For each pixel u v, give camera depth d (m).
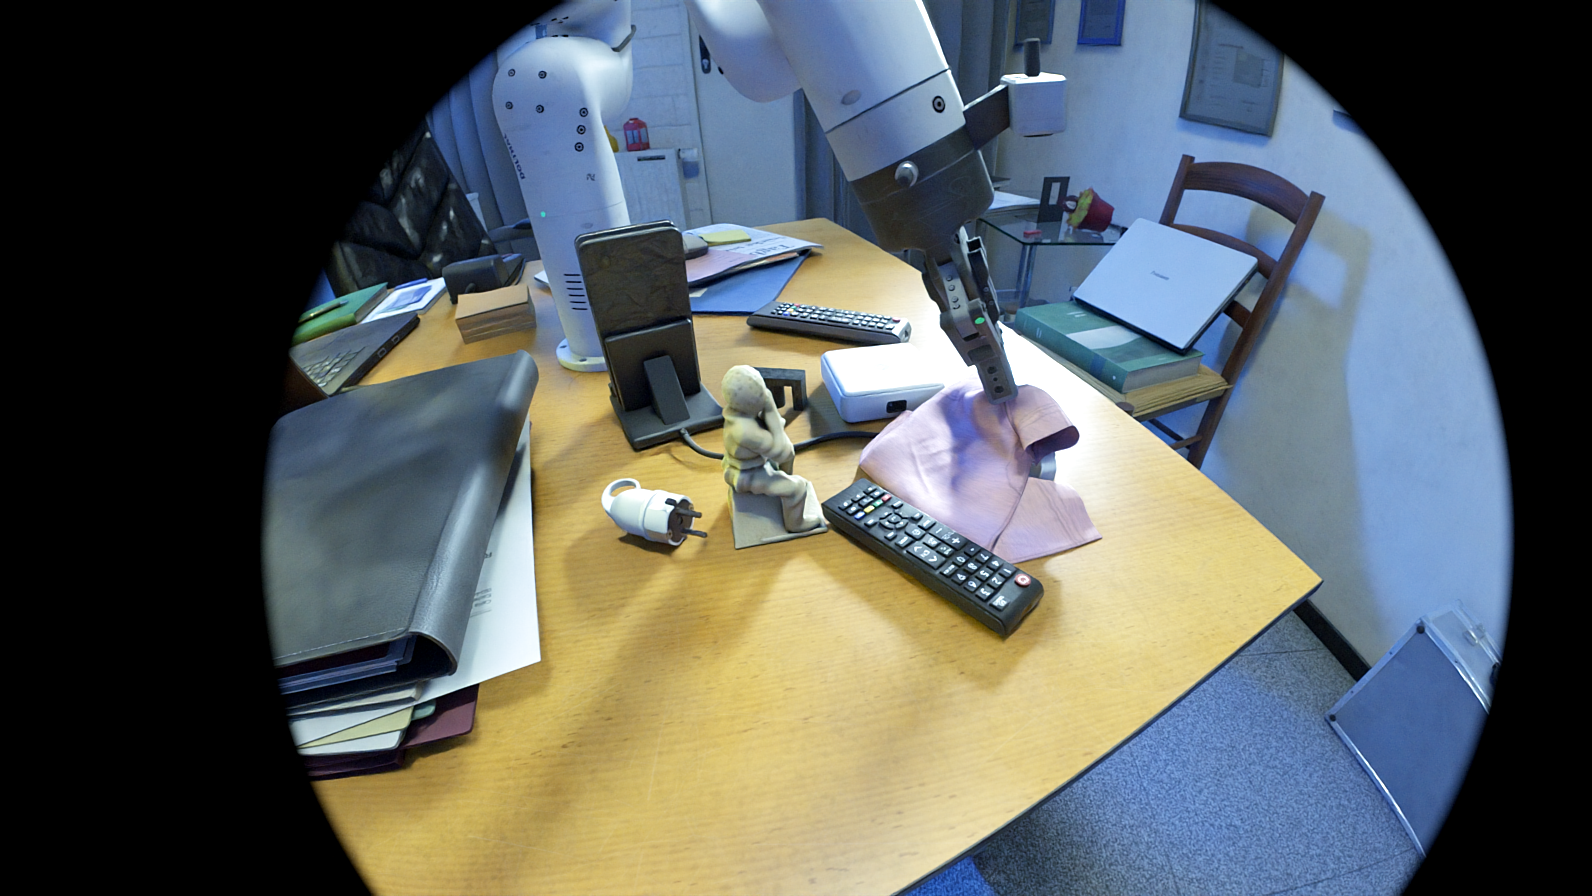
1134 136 1.520
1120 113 1.548
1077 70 1.681
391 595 0.234
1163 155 1.431
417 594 0.236
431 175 1.202
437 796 0.232
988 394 0.387
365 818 0.217
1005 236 2.421
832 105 0.255
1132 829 0.916
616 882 0.213
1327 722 1.063
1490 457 0.783
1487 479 0.798
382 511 0.278
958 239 0.298
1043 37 1.791
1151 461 0.453
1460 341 0.799
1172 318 1.193
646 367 0.441
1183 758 1.014
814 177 2.305
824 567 0.353
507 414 0.369
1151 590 0.344
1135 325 1.250
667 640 0.307
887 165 0.268
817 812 0.240
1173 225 1.286
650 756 0.256
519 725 0.263
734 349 0.597
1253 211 1.200
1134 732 0.271
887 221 0.293
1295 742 1.032
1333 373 1.098
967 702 0.283
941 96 0.253
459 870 0.208
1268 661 1.183
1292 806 0.934
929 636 0.314
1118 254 1.334
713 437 0.464
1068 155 1.852
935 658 0.303
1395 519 1.012
